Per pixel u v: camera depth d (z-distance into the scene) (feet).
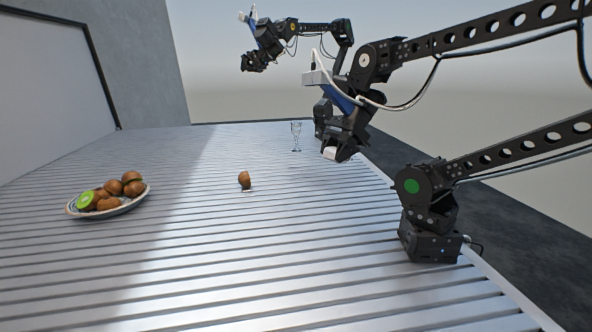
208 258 1.665
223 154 3.554
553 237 5.608
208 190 2.576
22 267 1.615
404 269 1.553
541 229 5.876
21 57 3.069
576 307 4.030
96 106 4.397
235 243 1.799
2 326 1.250
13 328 1.240
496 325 1.218
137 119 7.494
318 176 2.847
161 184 2.698
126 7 7.480
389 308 1.310
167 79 10.552
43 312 1.327
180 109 12.016
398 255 1.665
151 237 1.875
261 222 2.030
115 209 2.069
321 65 1.421
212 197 2.420
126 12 7.449
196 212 2.186
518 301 1.347
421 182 1.481
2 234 1.935
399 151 11.047
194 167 3.125
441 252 1.549
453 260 1.572
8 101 2.865
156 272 1.559
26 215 2.176
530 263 4.908
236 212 2.172
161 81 9.819
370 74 1.532
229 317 1.279
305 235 1.870
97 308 1.335
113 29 6.624
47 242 1.844
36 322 1.267
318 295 1.389
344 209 2.190
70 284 1.484
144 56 8.437
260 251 1.719
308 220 2.047
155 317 1.282
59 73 3.637
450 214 1.514
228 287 1.473
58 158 3.495
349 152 1.643
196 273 1.547
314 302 1.349
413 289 1.433
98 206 2.125
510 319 1.245
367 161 3.253
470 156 1.314
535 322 1.229
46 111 3.362
